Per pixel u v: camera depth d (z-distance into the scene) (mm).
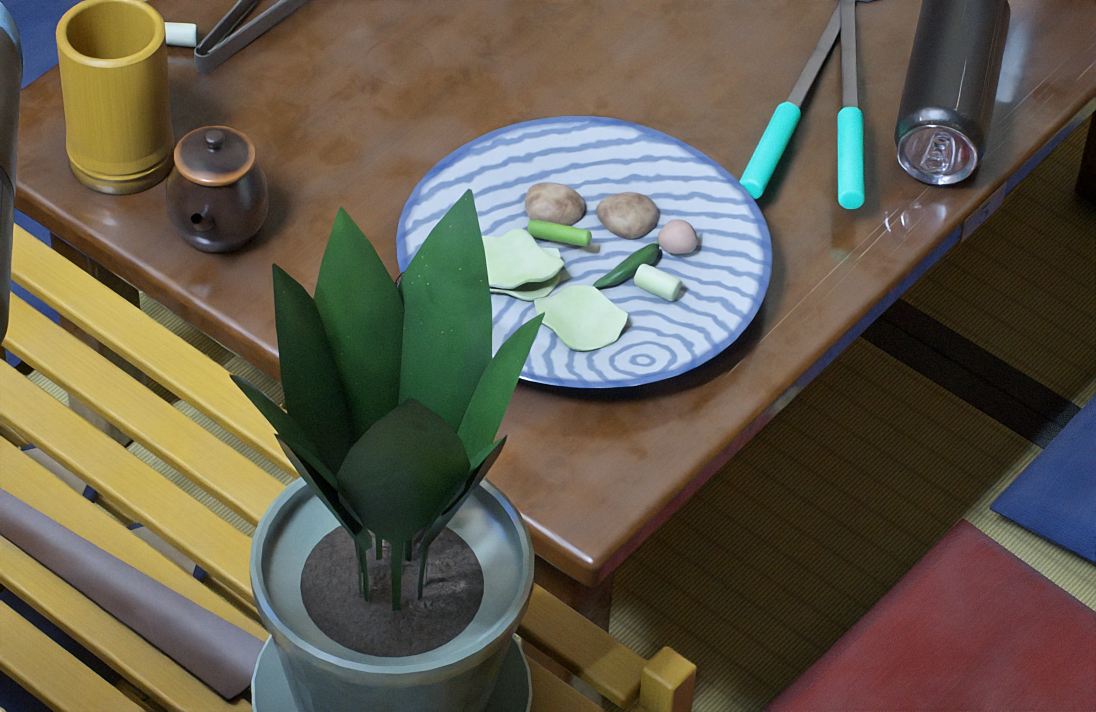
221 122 2300
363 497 1615
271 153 2280
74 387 1974
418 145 2291
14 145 1292
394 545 1672
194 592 1870
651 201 2233
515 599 1698
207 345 2598
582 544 2052
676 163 2258
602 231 2226
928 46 2292
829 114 2327
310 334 1609
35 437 1946
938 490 2522
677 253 2214
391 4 2391
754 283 2177
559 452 2103
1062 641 2364
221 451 1942
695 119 2319
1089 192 2732
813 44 2377
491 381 1604
